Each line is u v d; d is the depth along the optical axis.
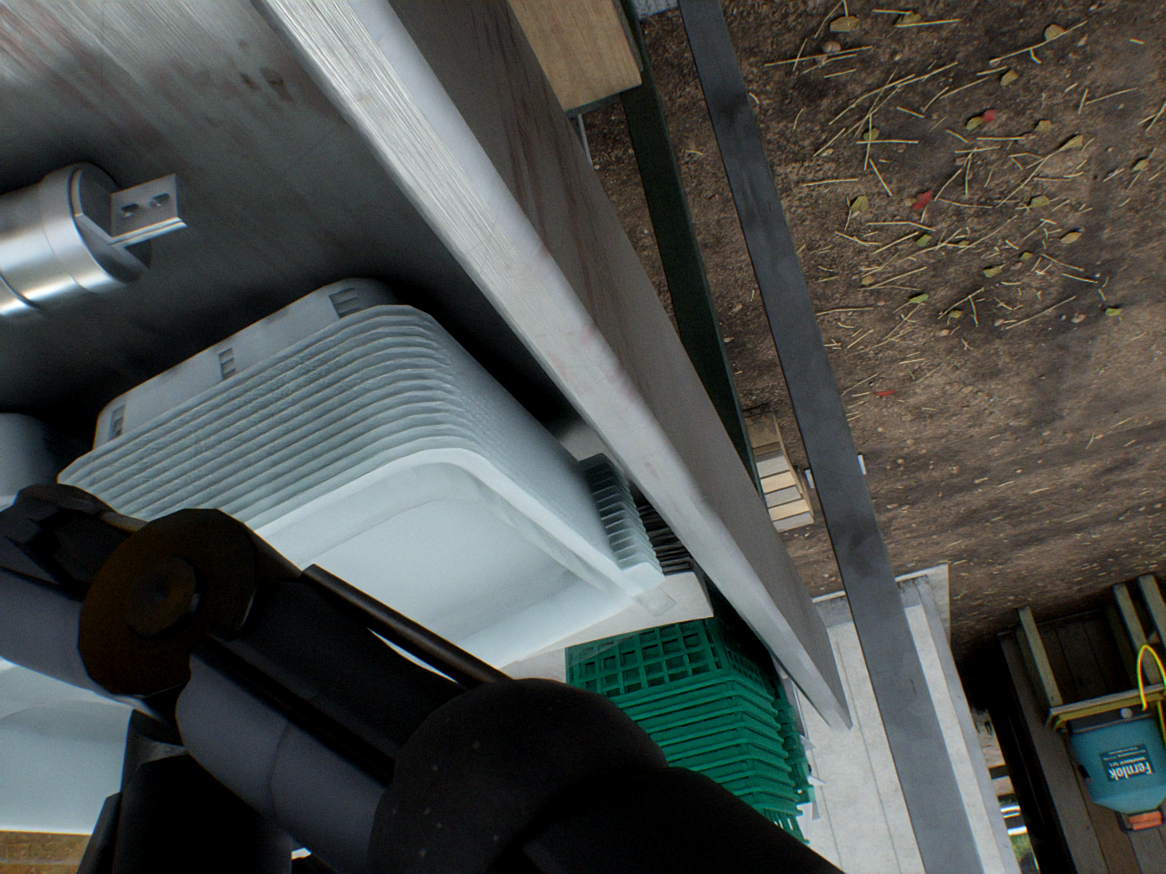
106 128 0.260
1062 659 5.358
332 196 0.296
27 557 0.085
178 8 0.233
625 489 0.440
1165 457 3.468
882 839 3.929
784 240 1.163
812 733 4.112
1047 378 2.749
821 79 1.614
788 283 1.146
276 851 0.081
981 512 3.640
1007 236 2.103
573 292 0.261
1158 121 1.858
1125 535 4.231
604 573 0.406
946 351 2.501
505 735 0.063
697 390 0.477
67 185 0.254
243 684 0.072
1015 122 1.791
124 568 0.081
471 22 0.235
